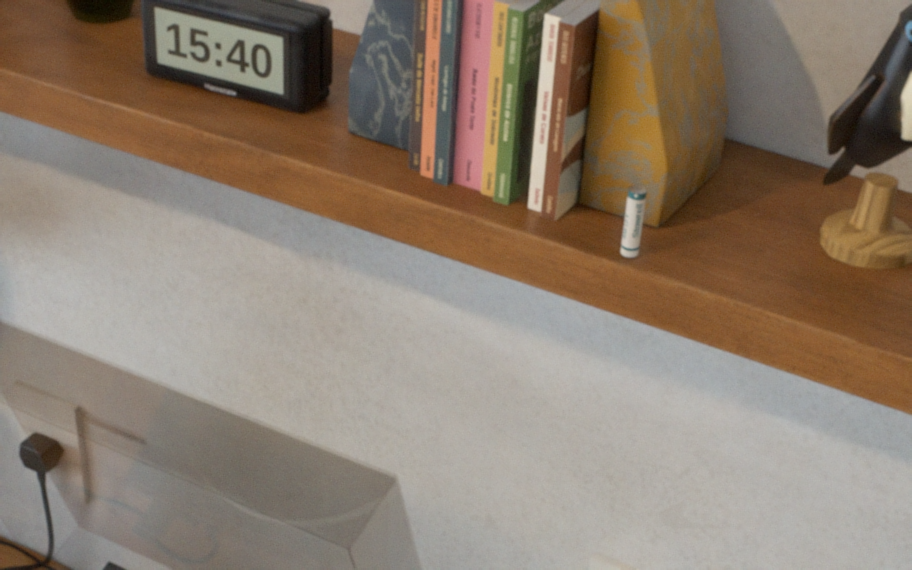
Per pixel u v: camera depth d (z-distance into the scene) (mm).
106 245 1453
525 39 931
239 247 1371
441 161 1000
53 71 1114
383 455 1418
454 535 1427
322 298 1355
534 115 981
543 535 1373
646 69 924
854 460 1175
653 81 926
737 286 932
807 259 962
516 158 980
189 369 1485
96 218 1441
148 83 1106
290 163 1029
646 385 1234
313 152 1035
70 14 1195
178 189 1371
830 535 1222
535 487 1348
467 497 1394
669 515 1291
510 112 956
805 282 940
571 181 982
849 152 949
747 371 1181
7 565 1748
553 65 930
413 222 1004
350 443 1431
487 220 977
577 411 1282
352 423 1416
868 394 906
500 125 964
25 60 1127
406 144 1038
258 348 1425
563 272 968
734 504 1253
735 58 1054
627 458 1282
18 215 1491
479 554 1424
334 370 1393
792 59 1035
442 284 1282
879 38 998
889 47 891
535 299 1244
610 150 965
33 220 1485
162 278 1439
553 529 1363
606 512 1323
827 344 903
